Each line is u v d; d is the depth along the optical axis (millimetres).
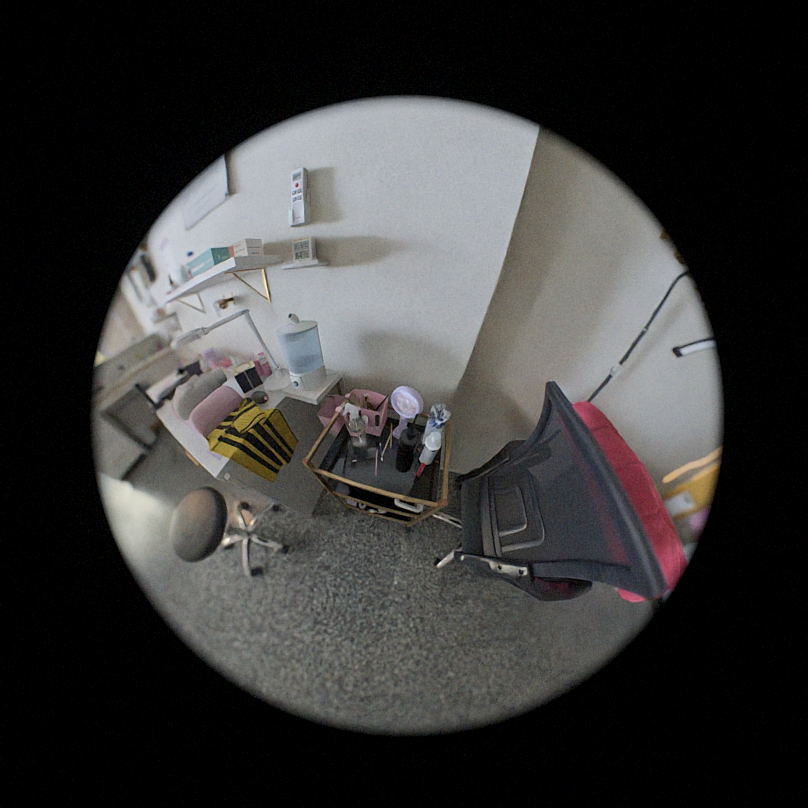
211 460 287
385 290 373
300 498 717
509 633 412
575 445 223
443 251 277
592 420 379
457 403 752
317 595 525
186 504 301
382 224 246
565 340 413
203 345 628
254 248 225
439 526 919
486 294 327
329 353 556
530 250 270
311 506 843
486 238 231
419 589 635
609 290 234
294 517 801
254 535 569
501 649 348
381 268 330
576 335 384
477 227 218
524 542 308
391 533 857
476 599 590
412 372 552
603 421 355
